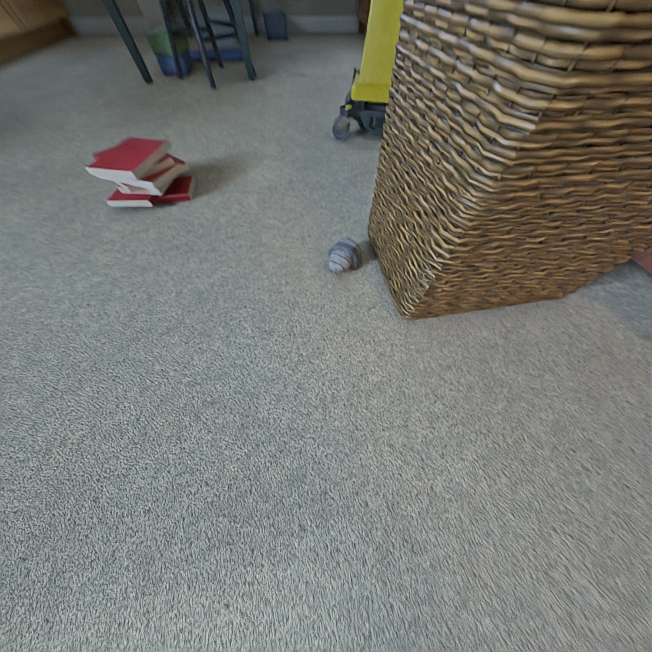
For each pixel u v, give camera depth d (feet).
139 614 0.782
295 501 0.947
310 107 3.401
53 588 0.812
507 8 0.516
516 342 1.350
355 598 0.806
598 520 0.925
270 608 0.792
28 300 1.478
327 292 1.537
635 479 0.999
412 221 1.095
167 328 1.377
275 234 1.850
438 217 0.873
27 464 1.006
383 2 1.986
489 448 1.057
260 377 1.224
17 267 1.630
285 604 0.797
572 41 0.447
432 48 0.767
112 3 3.225
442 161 0.807
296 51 5.366
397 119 1.096
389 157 1.292
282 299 1.502
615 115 0.535
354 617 0.783
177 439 1.064
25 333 1.350
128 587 0.815
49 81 3.952
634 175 0.708
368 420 1.115
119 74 4.218
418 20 0.828
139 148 1.851
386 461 1.026
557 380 1.231
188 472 0.997
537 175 0.649
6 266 1.634
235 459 1.024
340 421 1.112
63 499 0.943
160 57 3.998
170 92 3.704
